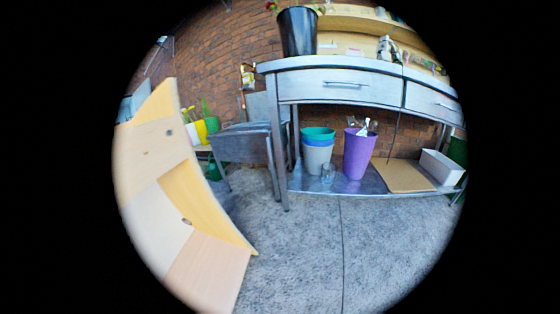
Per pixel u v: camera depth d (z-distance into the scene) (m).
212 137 0.696
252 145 0.668
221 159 0.803
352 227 0.599
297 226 0.665
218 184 1.100
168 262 0.243
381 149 0.936
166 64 0.881
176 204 0.367
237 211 0.784
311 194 0.631
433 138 0.658
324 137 0.612
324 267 0.413
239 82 0.938
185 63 0.874
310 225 0.663
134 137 0.073
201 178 0.229
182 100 1.183
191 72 0.937
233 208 0.810
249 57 0.792
